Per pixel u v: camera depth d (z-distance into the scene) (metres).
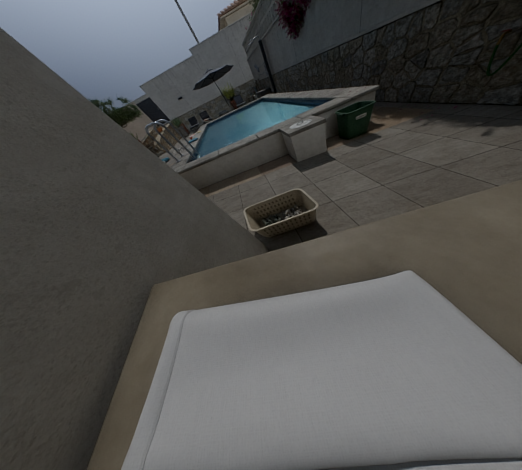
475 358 0.089
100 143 0.339
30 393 0.138
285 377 0.095
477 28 1.385
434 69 1.790
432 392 0.080
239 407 0.087
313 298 0.127
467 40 1.473
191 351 0.113
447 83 1.752
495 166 1.070
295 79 4.786
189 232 0.458
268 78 6.928
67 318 0.177
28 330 0.152
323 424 0.077
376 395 0.082
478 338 0.096
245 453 0.074
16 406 0.130
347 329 0.110
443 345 0.096
